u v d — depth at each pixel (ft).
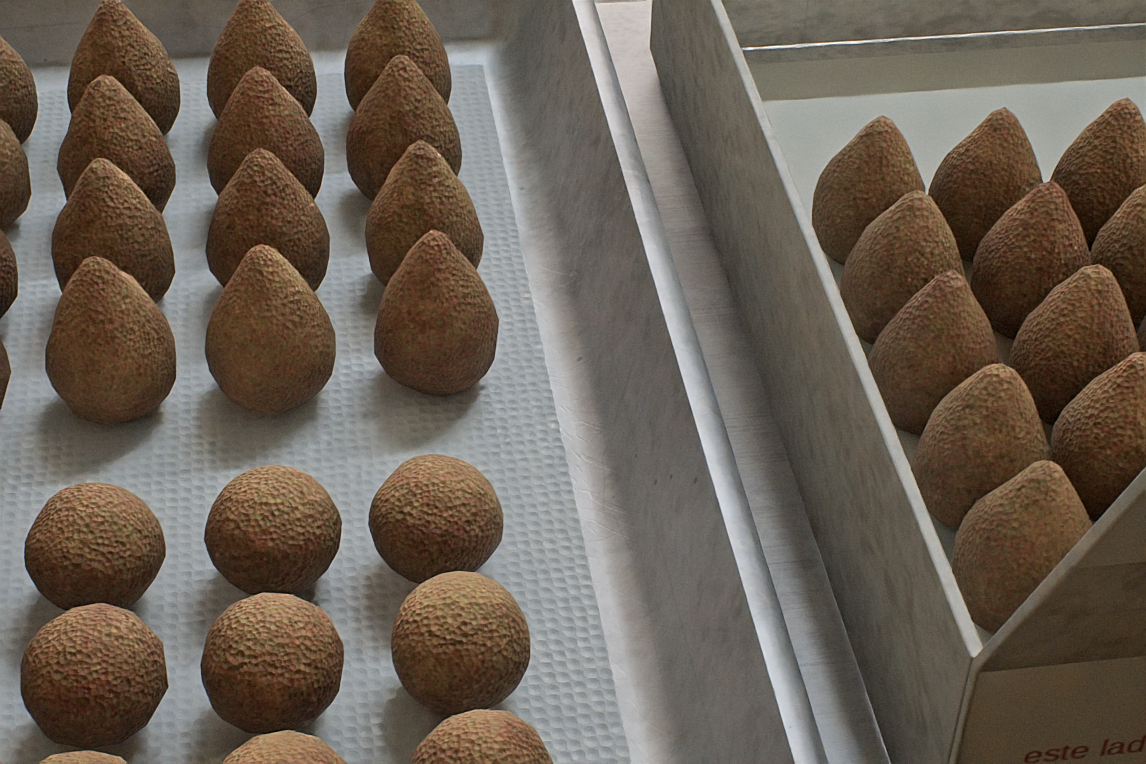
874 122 1.651
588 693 1.357
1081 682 1.142
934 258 1.574
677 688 1.342
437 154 1.616
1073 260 1.590
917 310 1.501
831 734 1.348
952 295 1.486
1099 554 0.946
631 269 1.585
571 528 1.478
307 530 1.367
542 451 1.542
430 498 1.374
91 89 1.677
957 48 2.013
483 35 1.993
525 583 1.435
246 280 1.500
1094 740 1.180
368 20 1.814
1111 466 1.435
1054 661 1.121
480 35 1.992
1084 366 1.507
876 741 1.344
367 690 1.356
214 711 1.340
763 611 1.277
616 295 1.600
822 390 1.415
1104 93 1.949
